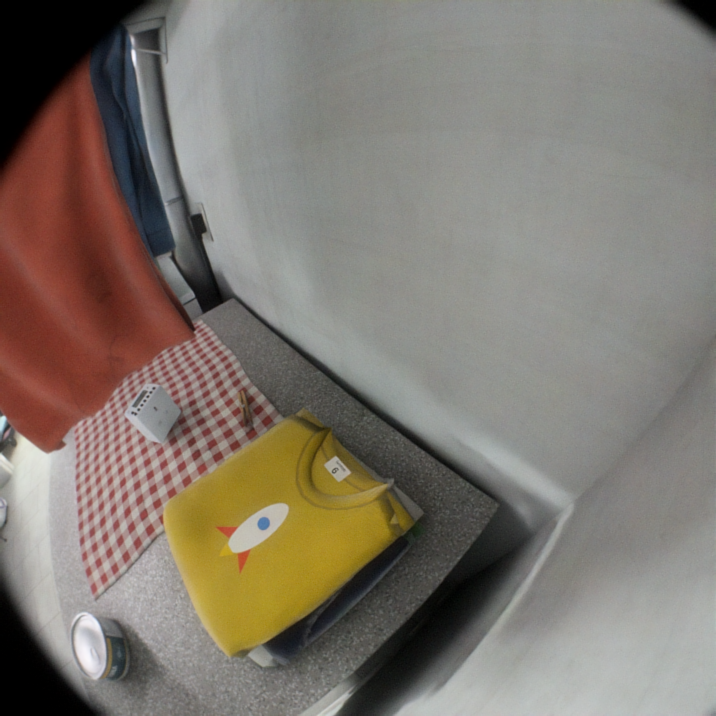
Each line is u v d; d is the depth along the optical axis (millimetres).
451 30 85
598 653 54
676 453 93
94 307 181
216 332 564
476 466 326
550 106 92
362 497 251
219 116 276
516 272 165
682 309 104
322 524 230
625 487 134
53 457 291
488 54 88
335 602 193
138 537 239
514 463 273
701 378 97
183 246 720
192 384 445
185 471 321
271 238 368
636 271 113
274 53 152
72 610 128
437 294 222
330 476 268
